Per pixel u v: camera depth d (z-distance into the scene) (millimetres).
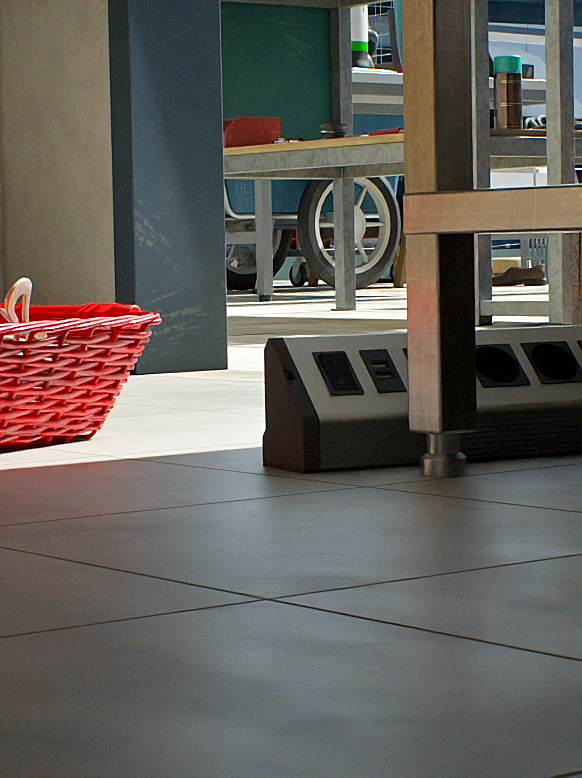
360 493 1422
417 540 1189
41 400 1779
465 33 1502
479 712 748
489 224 1448
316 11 5540
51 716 755
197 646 884
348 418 1568
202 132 2887
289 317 5148
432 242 1498
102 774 670
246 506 1363
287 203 8034
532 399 1643
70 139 2945
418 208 1505
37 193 3023
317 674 820
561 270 4152
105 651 877
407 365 1626
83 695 790
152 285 2848
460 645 874
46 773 673
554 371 1700
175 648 880
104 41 2864
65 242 2970
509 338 1684
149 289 2845
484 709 752
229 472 1574
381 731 721
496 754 685
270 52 5456
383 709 756
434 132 1491
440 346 1500
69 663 853
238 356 3313
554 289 4170
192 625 933
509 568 1079
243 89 5410
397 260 9237
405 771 666
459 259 1507
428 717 741
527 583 1030
